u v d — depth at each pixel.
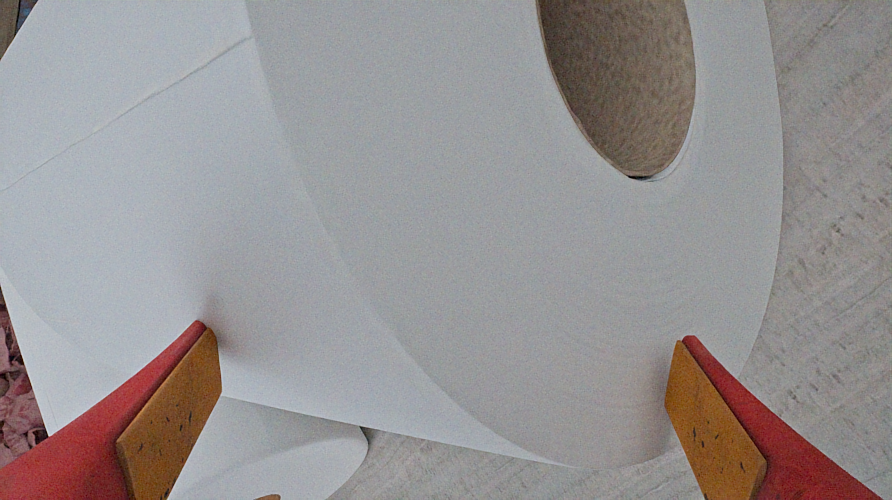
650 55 0.160
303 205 0.080
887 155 0.173
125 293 0.143
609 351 0.120
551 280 0.109
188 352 0.115
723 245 0.157
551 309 0.109
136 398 0.098
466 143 0.097
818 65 0.183
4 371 4.303
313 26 0.080
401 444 0.343
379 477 0.361
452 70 0.096
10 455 4.036
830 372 0.191
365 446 0.347
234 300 0.108
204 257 0.105
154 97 0.095
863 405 0.186
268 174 0.081
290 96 0.077
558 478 0.272
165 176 0.101
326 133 0.080
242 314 0.110
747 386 0.211
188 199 0.099
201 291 0.114
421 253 0.090
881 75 0.172
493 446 0.108
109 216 0.125
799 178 0.191
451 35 0.096
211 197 0.093
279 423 0.290
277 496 0.335
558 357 0.109
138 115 0.101
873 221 0.178
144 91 0.097
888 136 0.173
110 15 0.103
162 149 0.098
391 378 0.096
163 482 0.102
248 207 0.088
